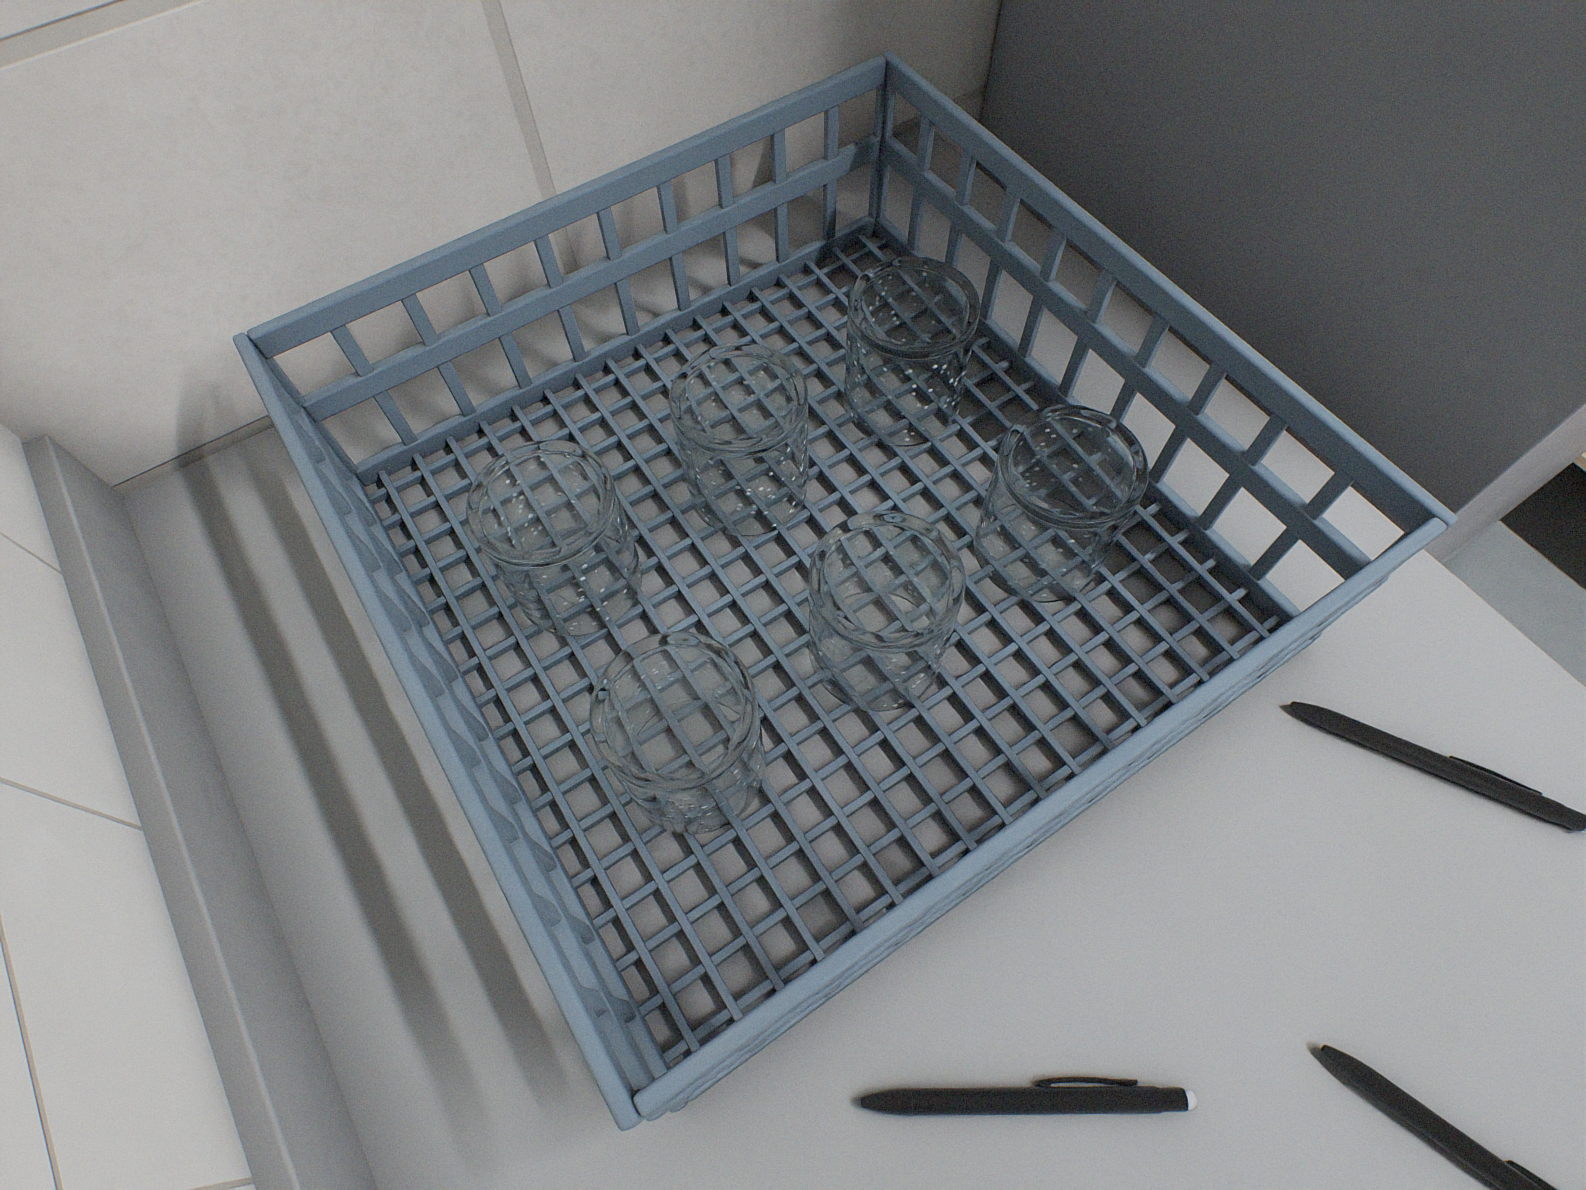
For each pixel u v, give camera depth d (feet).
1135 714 1.470
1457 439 1.680
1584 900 1.346
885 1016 1.293
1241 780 1.442
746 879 1.364
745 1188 1.200
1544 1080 1.238
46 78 1.230
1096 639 1.538
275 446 1.798
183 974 1.146
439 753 1.065
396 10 1.406
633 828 1.401
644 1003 1.287
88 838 1.119
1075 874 1.379
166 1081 1.005
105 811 1.185
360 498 1.671
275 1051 1.159
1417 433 1.742
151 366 1.608
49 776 1.115
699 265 2.010
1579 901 1.346
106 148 1.328
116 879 1.126
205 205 1.461
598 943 1.299
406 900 1.382
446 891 1.387
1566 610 4.803
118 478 1.734
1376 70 1.477
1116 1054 1.264
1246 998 1.294
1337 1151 1.205
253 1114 1.080
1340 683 1.515
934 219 2.064
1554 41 1.263
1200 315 1.364
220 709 1.536
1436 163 1.471
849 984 1.297
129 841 1.198
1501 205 1.422
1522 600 4.836
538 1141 1.230
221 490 1.750
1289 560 1.628
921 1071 1.259
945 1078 1.255
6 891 0.939
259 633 1.603
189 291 1.548
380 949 1.350
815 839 1.404
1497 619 1.564
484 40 1.513
